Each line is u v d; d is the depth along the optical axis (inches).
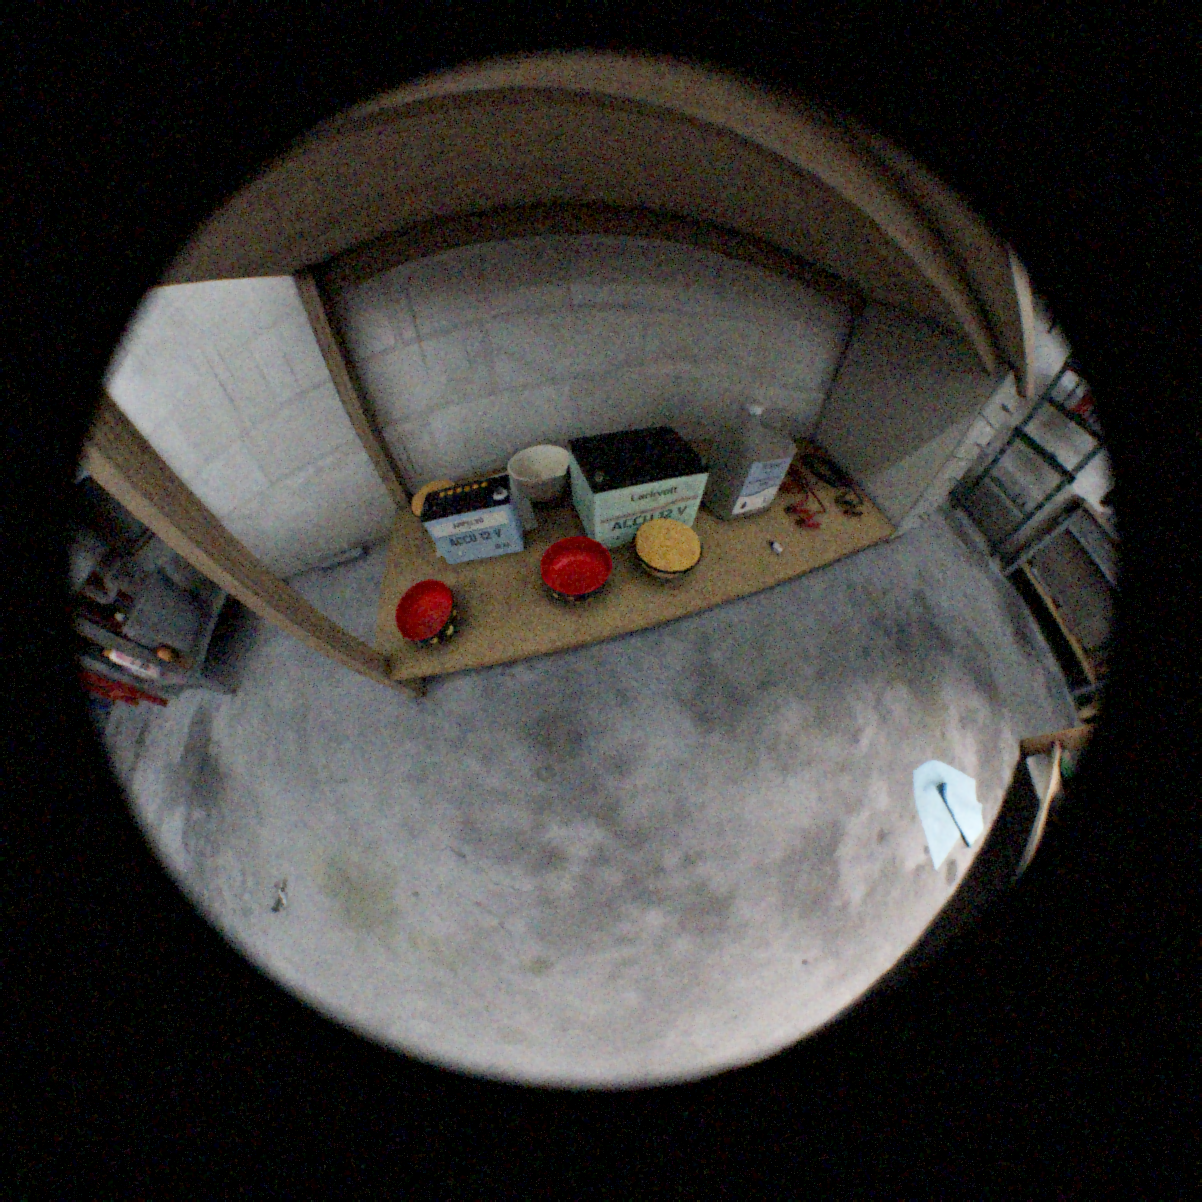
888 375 19.90
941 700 17.64
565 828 16.89
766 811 16.25
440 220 9.02
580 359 24.19
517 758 20.44
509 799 18.23
